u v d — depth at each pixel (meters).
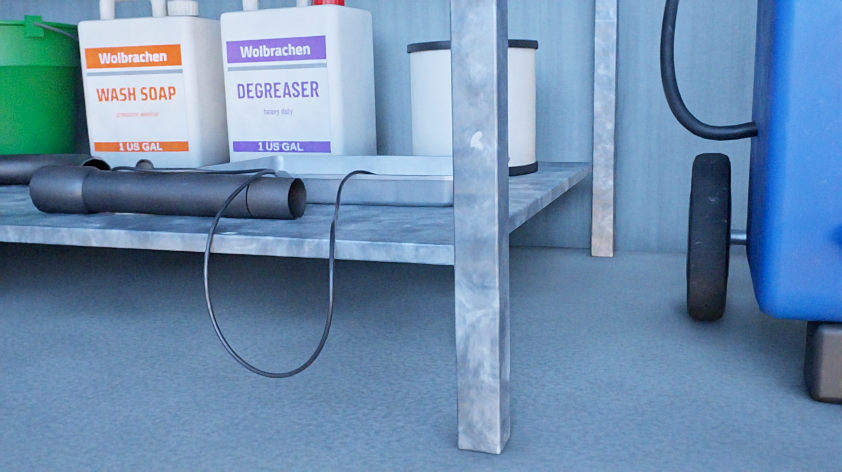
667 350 0.722
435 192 0.704
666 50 0.732
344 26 1.030
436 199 0.706
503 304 0.516
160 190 0.685
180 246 0.618
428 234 0.580
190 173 0.695
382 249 0.559
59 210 0.726
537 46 0.959
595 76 1.078
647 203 1.143
